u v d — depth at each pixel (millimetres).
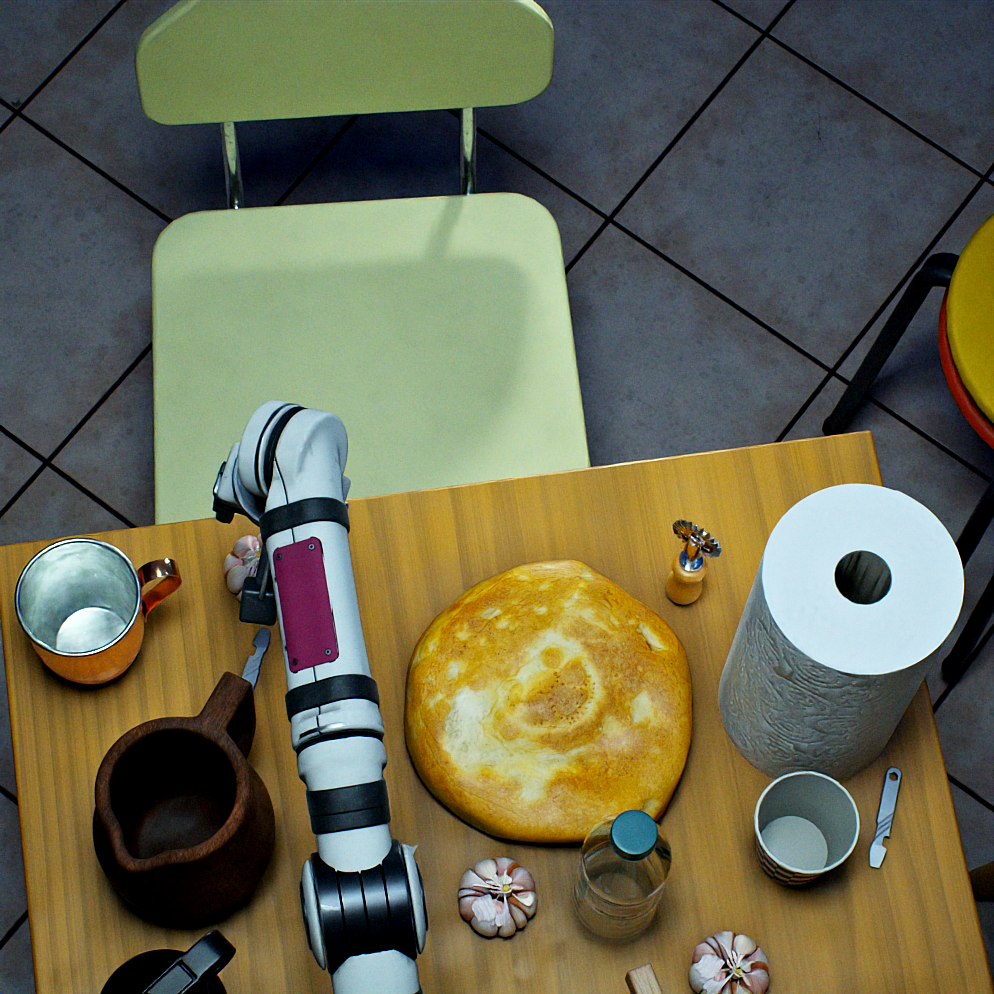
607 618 2093
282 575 1667
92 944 2042
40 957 2038
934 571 1869
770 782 2101
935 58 3187
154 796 2064
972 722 2897
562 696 2072
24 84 3143
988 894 2790
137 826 2062
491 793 2053
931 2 3214
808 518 1880
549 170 3121
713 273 3079
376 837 1618
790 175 3126
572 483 2186
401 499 2177
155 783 2053
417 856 2073
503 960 2046
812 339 3053
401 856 1620
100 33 3170
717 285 3074
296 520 1671
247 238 2578
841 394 3030
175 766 2043
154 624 2134
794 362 3042
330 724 1621
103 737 2100
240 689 1941
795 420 3018
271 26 2387
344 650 1642
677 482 2189
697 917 2062
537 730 2067
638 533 2172
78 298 3047
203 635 2132
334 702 1629
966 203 3121
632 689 2079
